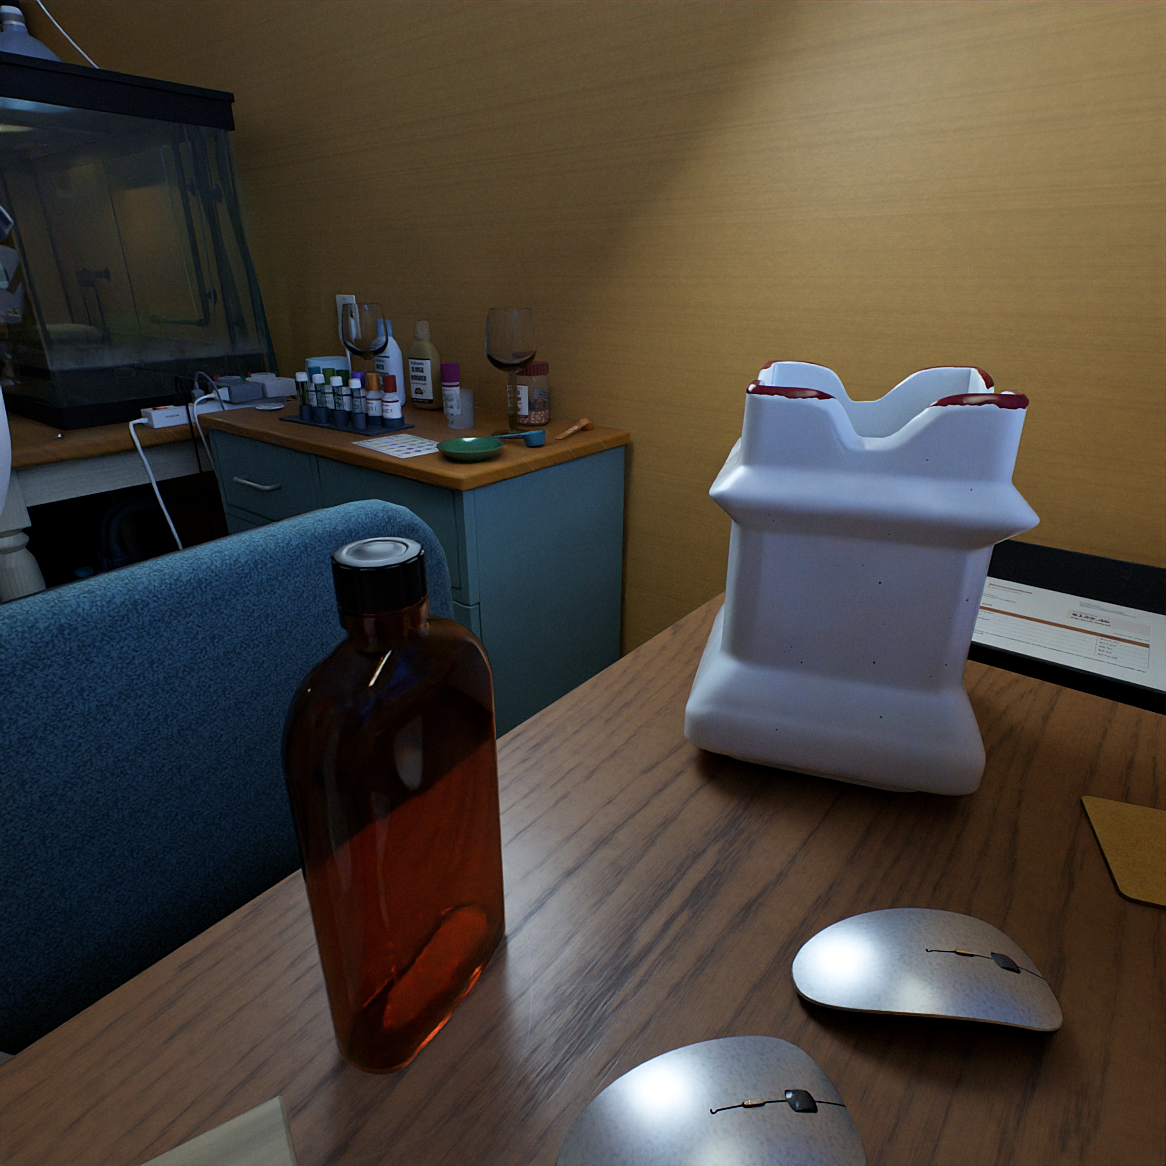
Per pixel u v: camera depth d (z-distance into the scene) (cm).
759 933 35.8
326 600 49.3
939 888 38.4
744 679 44.7
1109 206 79.0
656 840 41.6
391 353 144.0
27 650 35.2
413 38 131.8
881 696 42.4
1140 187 76.9
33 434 142.9
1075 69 77.3
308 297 176.1
